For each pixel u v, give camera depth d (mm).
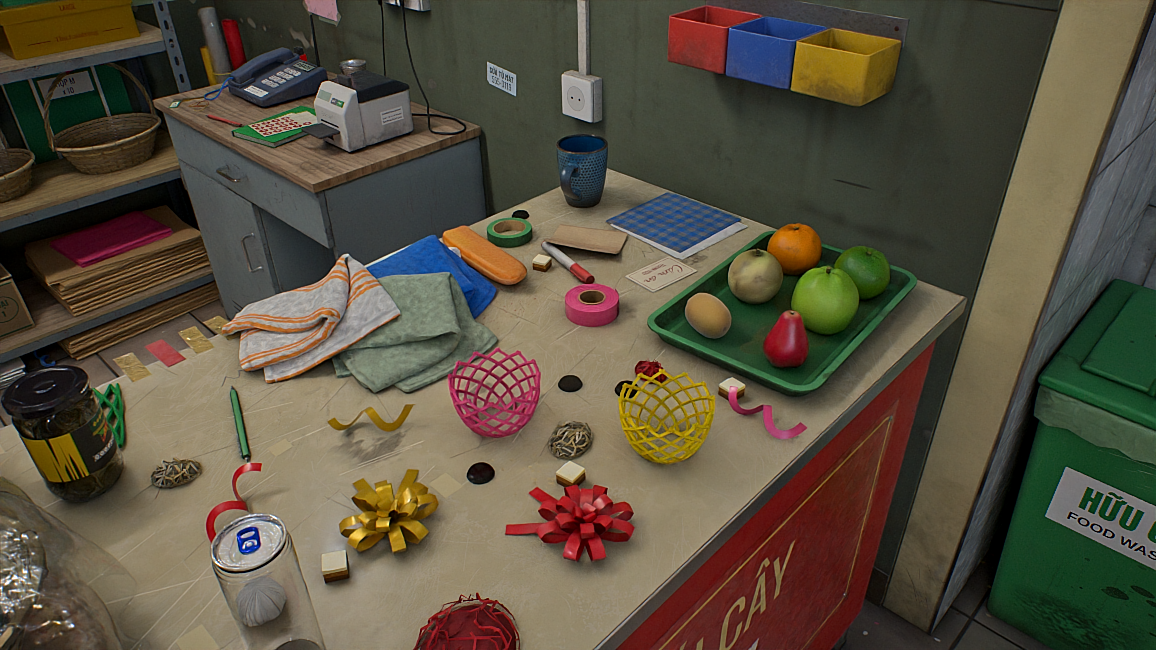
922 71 1183
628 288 1206
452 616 715
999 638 1629
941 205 1246
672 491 859
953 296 1175
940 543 1520
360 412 945
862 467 1172
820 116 1328
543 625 724
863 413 1076
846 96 1165
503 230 1368
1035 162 1128
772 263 1122
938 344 1348
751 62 1251
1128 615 1447
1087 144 1073
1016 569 1573
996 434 1345
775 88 1365
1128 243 1577
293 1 2364
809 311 1059
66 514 843
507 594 752
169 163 2472
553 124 1792
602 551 767
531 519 829
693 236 1334
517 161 1936
